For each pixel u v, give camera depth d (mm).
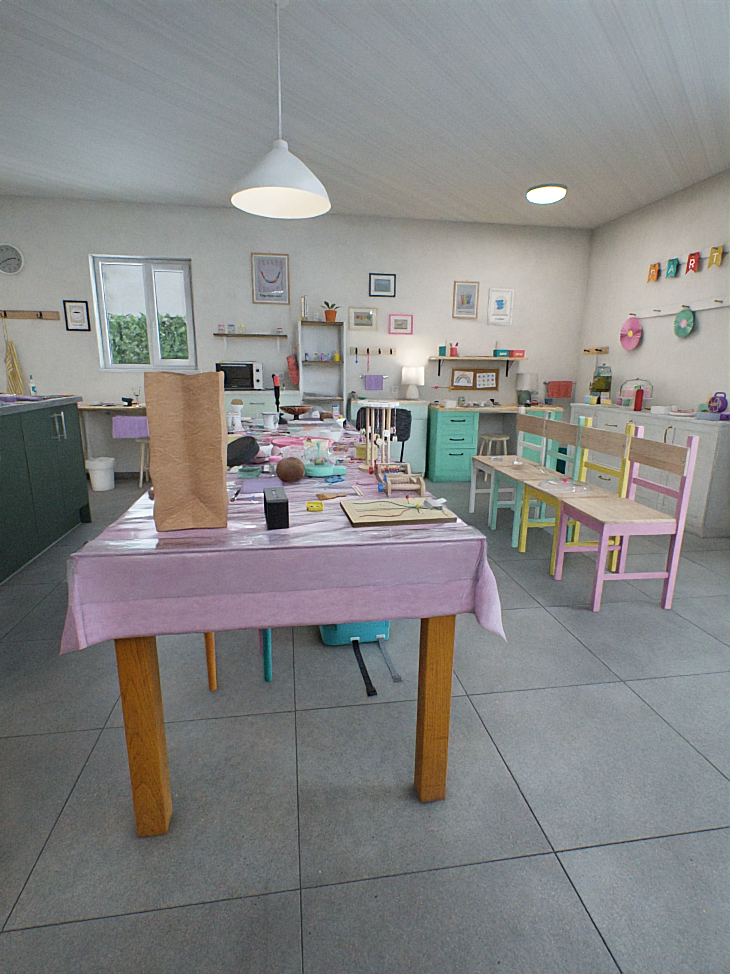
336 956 991
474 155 3486
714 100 2743
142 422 4429
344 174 3857
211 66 2486
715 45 2281
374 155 3505
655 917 1069
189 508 1173
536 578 2797
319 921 1053
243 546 1067
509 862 1184
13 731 1587
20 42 2317
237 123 3066
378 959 987
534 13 2090
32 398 2955
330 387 5214
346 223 4892
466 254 5133
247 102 2821
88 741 1549
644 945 1016
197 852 1200
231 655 2018
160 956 988
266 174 1980
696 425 3500
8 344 4625
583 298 5426
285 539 1113
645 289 4528
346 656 2021
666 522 2356
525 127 3074
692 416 3670
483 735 1594
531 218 4923
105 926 1039
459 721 1656
